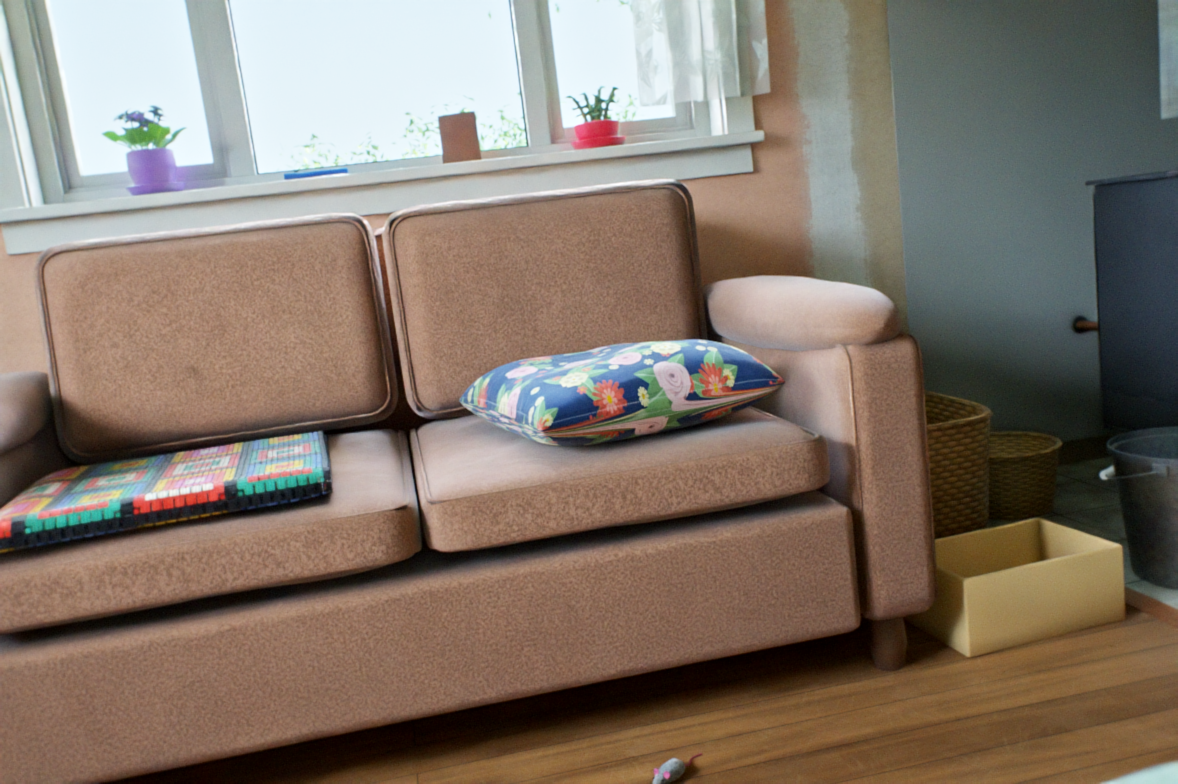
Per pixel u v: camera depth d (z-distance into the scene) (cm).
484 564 145.1
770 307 170.1
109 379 180.2
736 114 233.4
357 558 138.0
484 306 189.1
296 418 187.6
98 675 134.4
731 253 239.1
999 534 185.5
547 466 146.6
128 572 132.5
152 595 133.4
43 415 178.5
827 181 241.4
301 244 187.6
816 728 147.8
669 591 148.4
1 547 132.8
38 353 213.0
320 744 161.5
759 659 172.9
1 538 130.0
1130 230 208.1
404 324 189.5
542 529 142.5
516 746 153.1
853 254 245.0
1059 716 143.3
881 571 155.8
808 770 137.1
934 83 240.2
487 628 143.8
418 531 142.1
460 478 146.0
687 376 152.1
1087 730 138.9
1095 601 169.3
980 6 239.9
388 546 138.7
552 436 143.4
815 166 240.3
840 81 238.8
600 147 225.3
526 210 189.8
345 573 140.8
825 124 239.5
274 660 138.6
